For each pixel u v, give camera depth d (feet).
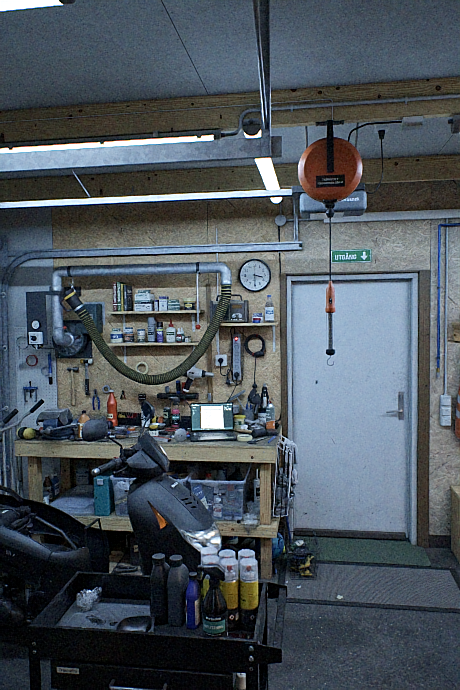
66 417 12.696
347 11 5.764
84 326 14.280
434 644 9.791
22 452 12.766
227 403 13.283
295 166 11.653
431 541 13.747
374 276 13.599
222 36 6.249
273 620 10.624
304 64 6.993
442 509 13.654
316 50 6.620
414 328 13.538
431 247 13.295
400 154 11.143
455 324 12.986
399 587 11.773
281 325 13.904
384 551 13.533
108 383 14.732
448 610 10.850
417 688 8.664
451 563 12.882
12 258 14.908
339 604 11.130
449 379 13.430
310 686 8.747
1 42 6.311
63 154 5.652
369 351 14.086
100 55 6.666
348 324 14.120
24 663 9.430
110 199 9.838
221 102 7.908
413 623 10.453
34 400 15.008
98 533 10.384
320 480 14.486
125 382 14.660
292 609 11.005
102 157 5.594
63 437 12.784
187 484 12.966
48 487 13.695
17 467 13.358
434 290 13.349
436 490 13.646
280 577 12.292
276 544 12.963
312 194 7.776
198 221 14.093
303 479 14.551
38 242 14.768
